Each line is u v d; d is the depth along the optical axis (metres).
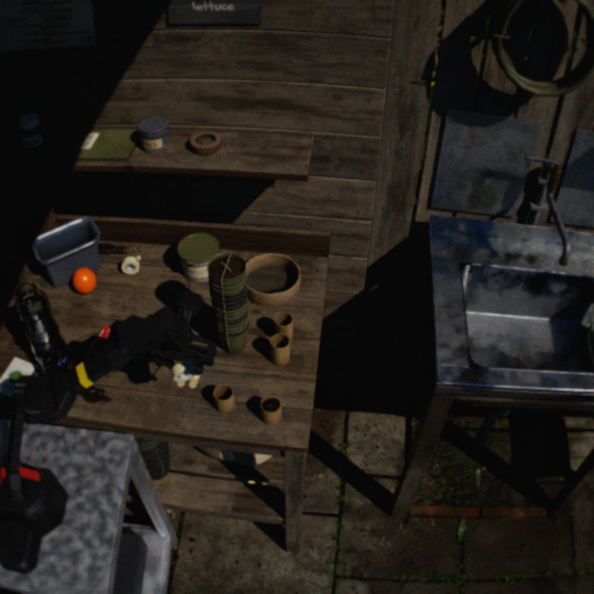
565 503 2.035
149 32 1.473
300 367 1.655
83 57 1.533
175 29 1.467
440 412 1.650
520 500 2.174
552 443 2.379
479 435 2.273
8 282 1.853
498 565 2.017
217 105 1.627
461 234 1.917
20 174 1.850
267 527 2.142
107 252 1.947
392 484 2.271
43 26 1.452
